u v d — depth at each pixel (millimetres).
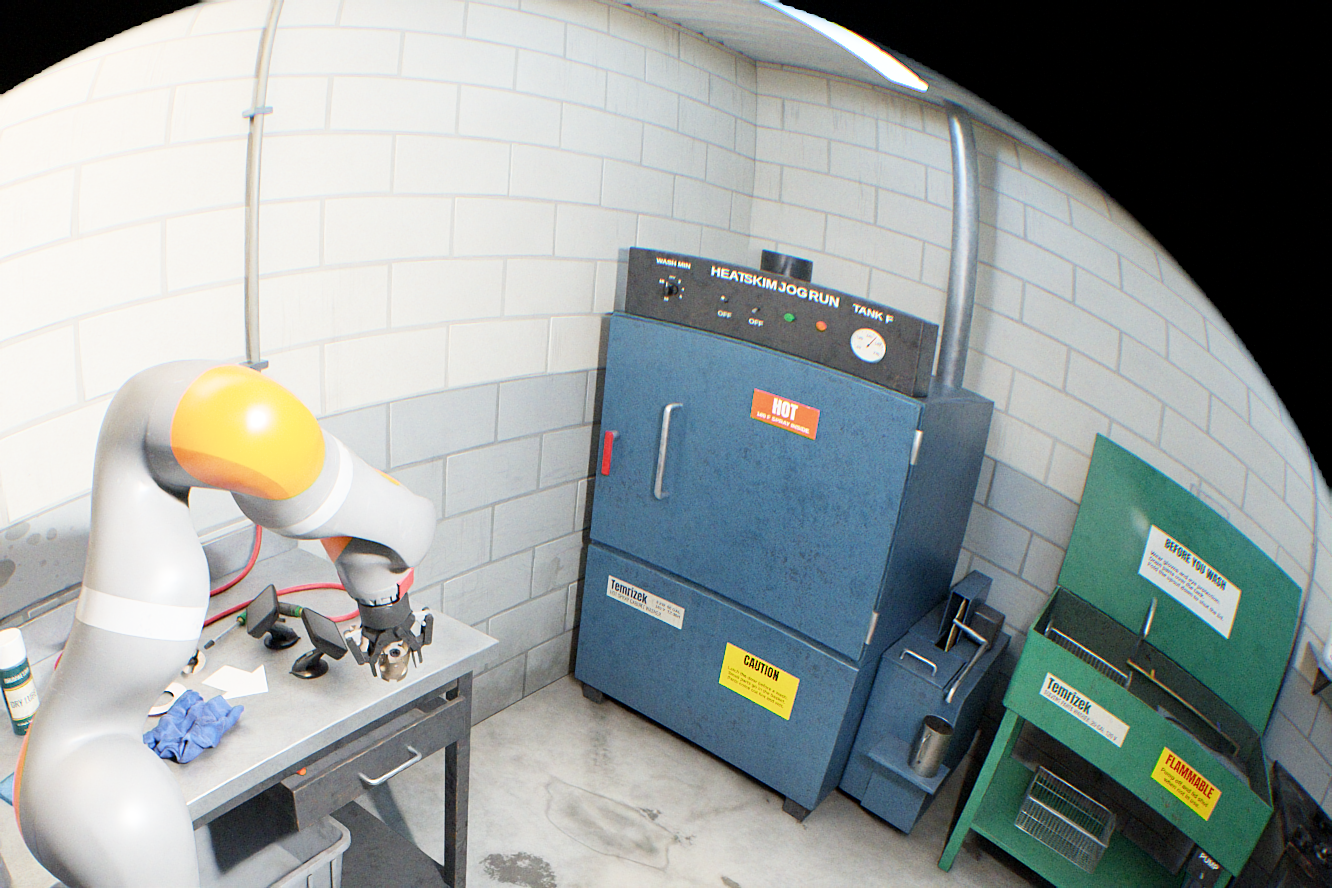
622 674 2904
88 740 802
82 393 1325
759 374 1900
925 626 2501
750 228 2370
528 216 1769
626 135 1720
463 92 1315
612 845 2586
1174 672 2013
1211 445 1508
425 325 1826
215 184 1168
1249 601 1648
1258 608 1624
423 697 1655
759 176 2158
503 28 1151
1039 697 2005
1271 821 2002
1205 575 1766
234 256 1342
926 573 2339
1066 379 1879
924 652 2378
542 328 2094
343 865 2172
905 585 2205
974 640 2449
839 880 2525
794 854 2596
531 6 1088
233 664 1577
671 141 1832
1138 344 1511
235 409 642
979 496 2452
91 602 717
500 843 2571
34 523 1428
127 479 696
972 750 3048
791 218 2221
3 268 983
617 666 2901
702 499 2278
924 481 1898
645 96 1615
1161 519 1819
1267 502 1400
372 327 1724
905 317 1514
